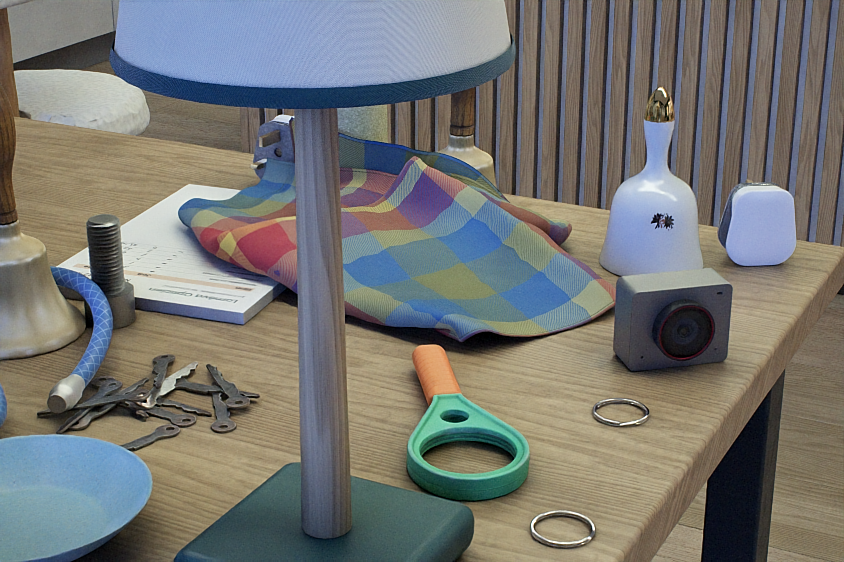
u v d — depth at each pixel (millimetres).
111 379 860
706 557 1125
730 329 930
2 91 871
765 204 1008
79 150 1271
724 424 825
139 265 1008
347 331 928
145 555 696
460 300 941
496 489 741
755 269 1021
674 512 763
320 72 523
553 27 2982
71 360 890
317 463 651
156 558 694
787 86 2811
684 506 778
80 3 4447
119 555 697
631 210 998
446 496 742
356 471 768
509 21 3020
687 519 2187
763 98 2839
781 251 1022
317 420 643
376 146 1095
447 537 670
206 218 1038
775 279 1004
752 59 2847
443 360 855
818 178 2865
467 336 893
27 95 2263
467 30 547
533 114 3064
